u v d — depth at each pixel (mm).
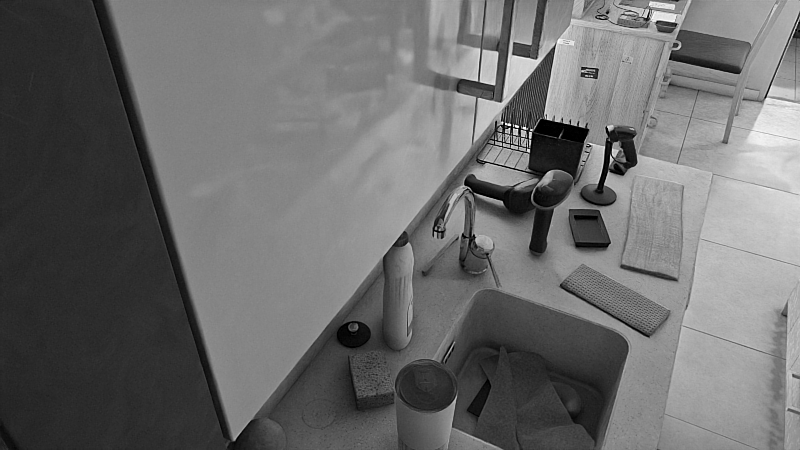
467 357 1349
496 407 1243
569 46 3018
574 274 1305
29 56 172
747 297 2533
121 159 212
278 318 344
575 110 3189
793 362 2091
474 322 1321
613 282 1286
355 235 404
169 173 235
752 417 2086
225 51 243
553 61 3097
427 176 497
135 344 246
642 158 1681
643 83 2953
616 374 1208
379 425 1027
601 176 1504
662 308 1229
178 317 265
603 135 3194
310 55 297
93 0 192
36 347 203
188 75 229
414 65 410
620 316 1217
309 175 329
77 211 202
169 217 242
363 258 428
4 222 180
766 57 3740
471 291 1275
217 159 258
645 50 2864
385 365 1081
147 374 257
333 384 1091
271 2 259
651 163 1662
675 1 3120
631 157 1458
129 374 247
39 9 171
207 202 260
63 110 187
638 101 3012
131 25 200
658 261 1344
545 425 1203
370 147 386
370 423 1030
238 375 323
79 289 212
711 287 2578
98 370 231
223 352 304
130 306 237
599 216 1438
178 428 289
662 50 2841
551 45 765
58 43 179
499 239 1407
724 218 2948
